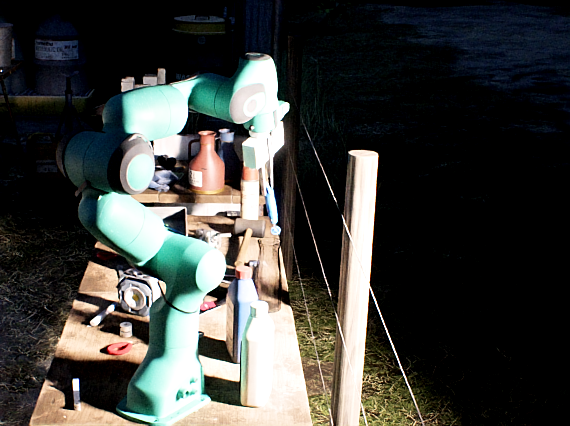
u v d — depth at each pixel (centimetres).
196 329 201.7
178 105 180.7
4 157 724.2
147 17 925.4
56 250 528.8
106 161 167.5
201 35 812.2
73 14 856.2
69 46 862.7
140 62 992.4
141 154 168.3
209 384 212.7
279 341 235.9
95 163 168.7
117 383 211.3
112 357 223.6
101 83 965.7
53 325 432.6
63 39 858.3
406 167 711.6
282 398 207.7
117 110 172.6
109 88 938.3
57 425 192.9
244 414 200.3
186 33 813.7
